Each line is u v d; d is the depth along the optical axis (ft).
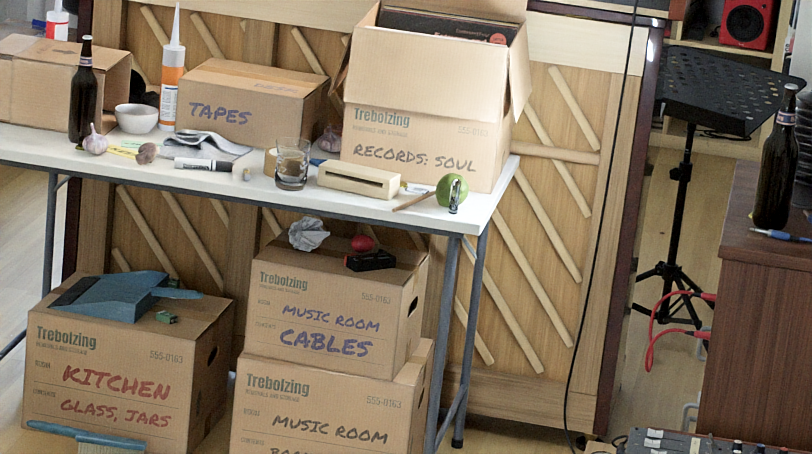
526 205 18.018
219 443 17.785
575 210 17.954
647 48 17.286
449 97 16.221
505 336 18.366
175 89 17.082
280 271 16.704
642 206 18.142
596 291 17.918
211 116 17.003
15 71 16.743
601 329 18.000
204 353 17.398
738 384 12.135
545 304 18.163
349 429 16.914
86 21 18.072
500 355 18.420
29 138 16.606
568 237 18.028
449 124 16.376
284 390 16.898
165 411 17.327
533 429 18.731
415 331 17.264
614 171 17.614
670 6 17.093
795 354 12.028
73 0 25.093
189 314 17.621
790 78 20.662
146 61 18.275
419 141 16.449
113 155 16.424
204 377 17.517
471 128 16.359
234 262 18.428
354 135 16.515
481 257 17.697
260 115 16.907
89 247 18.631
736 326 12.045
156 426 17.381
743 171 13.343
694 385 20.080
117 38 18.071
